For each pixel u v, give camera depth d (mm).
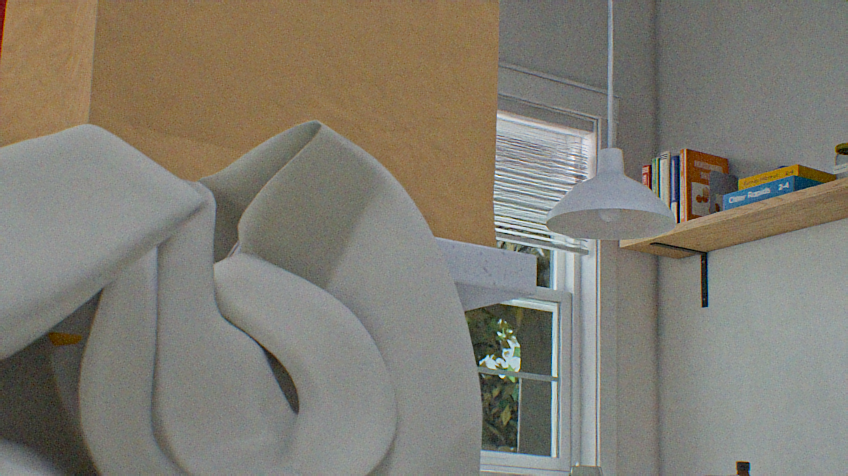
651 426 4581
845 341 4010
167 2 969
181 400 655
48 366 651
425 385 679
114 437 604
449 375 689
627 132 4760
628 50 4832
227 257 766
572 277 4622
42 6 1064
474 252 1025
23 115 1052
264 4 1016
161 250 686
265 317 707
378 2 1075
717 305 4459
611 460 4446
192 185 697
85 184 631
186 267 685
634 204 3389
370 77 1058
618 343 4570
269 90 1006
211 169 967
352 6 1060
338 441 642
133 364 628
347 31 1053
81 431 639
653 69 4880
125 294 628
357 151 741
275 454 643
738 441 4294
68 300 567
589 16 4763
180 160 955
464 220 1077
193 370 661
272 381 681
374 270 718
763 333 4277
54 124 1014
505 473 4189
